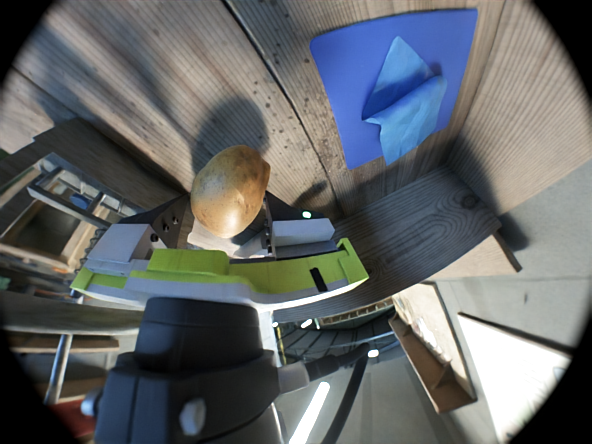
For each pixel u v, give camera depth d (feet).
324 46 0.207
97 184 0.186
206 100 0.272
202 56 0.178
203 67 0.200
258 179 0.360
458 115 0.363
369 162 0.599
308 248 0.260
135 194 0.295
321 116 0.390
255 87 0.284
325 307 0.745
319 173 0.604
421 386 1.410
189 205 0.538
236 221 0.369
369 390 2.213
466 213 0.497
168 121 0.272
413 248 0.640
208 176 0.306
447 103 0.315
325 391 2.722
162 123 0.268
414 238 0.661
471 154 0.434
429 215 0.655
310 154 0.516
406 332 2.622
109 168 0.212
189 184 0.486
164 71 0.167
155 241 0.189
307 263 0.236
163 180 0.424
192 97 0.250
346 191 0.755
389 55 0.208
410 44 0.172
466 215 0.493
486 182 0.385
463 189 0.552
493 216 0.367
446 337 0.934
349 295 0.716
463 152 0.490
